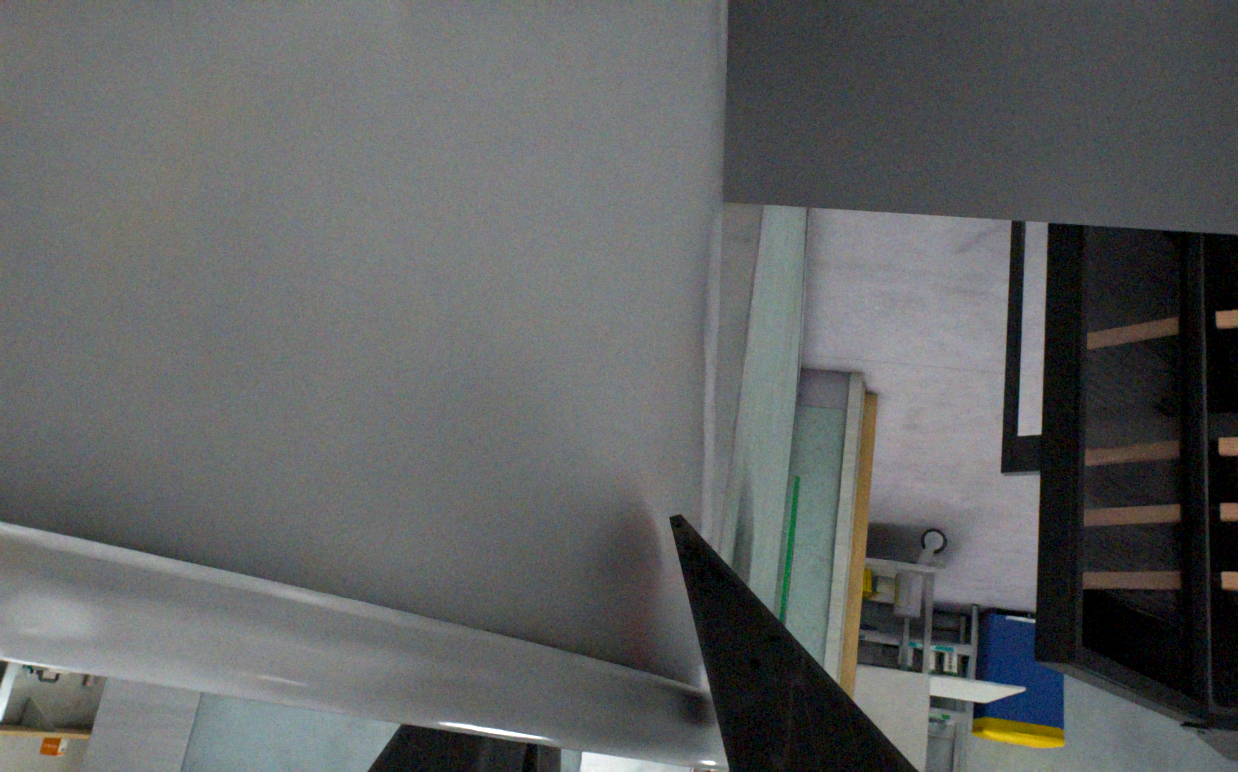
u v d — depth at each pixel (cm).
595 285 13.3
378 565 10.0
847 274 223.0
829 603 258.7
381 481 10.2
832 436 271.5
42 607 7.4
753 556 103.0
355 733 55.6
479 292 11.6
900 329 245.3
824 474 268.6
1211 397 156.5
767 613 11.4
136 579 7.8
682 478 15.2
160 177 9.5
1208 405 152.5
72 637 7.5
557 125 13.2
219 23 10.3
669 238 15.4
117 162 9.4
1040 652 105.1
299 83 10.6
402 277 10.9
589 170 13.6
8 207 8.8
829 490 267.1
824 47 38.2
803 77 40.1
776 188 48.1
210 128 9.9
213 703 57.2
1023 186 44.7
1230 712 136.2
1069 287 115.9
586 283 13.1
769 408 105.2
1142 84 37.4
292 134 10.4
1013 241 123.2
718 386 58.8
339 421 10.0
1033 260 204.7
